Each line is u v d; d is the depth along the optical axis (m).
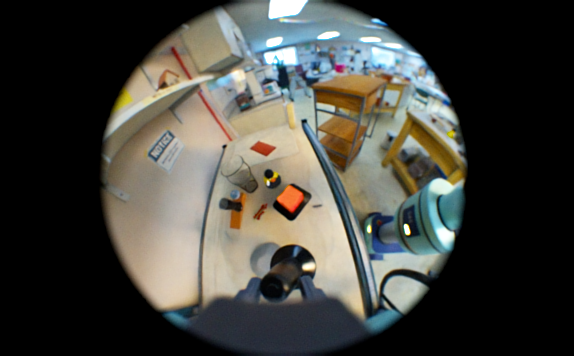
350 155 1.042
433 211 0.190
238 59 0.715
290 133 0.603
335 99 0.758
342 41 3.088
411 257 0.532
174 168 0.375
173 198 0.344
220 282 0.251
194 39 0.298
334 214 0.311
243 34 1.286
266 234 0.327
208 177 0.602
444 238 0.120
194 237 0.389
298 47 3.598
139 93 0.165
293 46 3.553
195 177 0.498
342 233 0.273
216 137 0.751
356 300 0.154
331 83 0.731
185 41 0.279
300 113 2.503
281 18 0.934
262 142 0.607
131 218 0.153
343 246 0.252
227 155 0.647
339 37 2.475
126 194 0.149
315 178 0.401
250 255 0.296
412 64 2.329
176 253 0.272
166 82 0.183
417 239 0.234
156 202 0.262
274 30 1.498
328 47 3.458
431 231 0.173
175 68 0.314
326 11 0.660
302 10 0.682
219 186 0.506
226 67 0.814
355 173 1.253
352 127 1.072
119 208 0.120
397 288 0.431
